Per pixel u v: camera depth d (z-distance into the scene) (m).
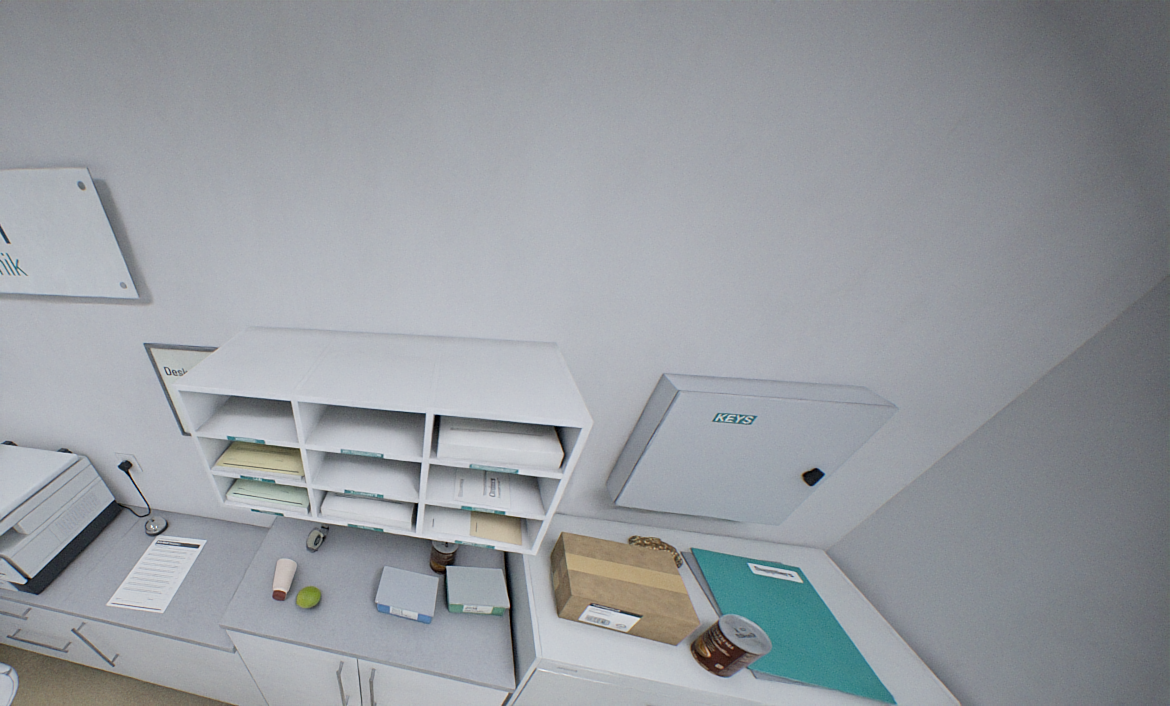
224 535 1.438
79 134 0.750
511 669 0.890
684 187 0.608
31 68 0.699
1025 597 0.651
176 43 0.632
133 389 1.163
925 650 0.771
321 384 0.673
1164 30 0.437
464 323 0.820
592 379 0.836
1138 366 0.570
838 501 0.891
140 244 0.866
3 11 0.655
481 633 0.959
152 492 1.499
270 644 1.035
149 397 1.169
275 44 0.607
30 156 0.797
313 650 0.996
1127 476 0.569
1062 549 0.619
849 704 0.699
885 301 0.643
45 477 1.229
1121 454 0.576
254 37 0.607
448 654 0.920
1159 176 0.502
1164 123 0.476
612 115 0.575
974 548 0.719
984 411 0.713
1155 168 0.499
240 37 0.611
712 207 0.616
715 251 0.651
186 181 0.762
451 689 0.960
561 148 0.611
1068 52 0.459
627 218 0.648
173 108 0.690
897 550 0.835
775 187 0.586
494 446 0.636
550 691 0.866
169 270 0.891
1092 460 0.601
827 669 0.736
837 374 0.727
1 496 1.160
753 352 0.735
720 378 0.768
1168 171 0.498
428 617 0.957
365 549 1.176
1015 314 0.618
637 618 0.767
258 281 0.861
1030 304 0.607
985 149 0.519
